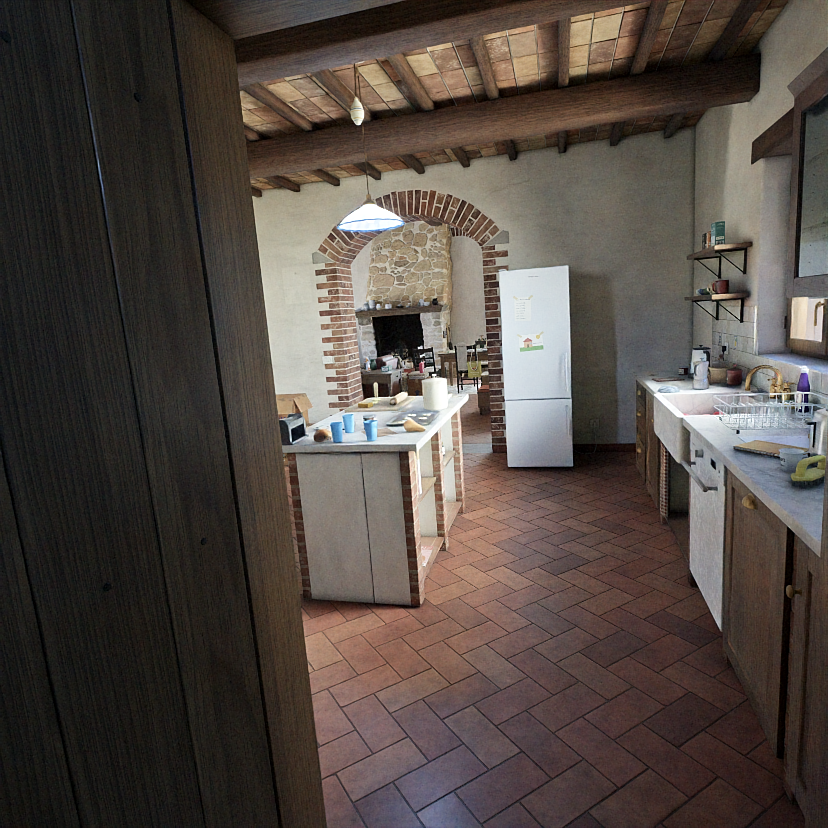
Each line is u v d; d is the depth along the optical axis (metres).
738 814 1.639
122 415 0.747
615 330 5.469
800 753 1.546
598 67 3.583
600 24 3.030
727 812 1.648
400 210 5.771
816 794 1.011
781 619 1.645
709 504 2.470
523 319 4.992
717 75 3.439
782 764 1.800
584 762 1.866
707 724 1.991
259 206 6.157
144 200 0.776
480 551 3.567
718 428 2.556
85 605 0.701
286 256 6.188
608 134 5.038
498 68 3.486
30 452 0.640
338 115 4.075
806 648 1.489
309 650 2.628
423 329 13.062
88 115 0.703
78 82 0.689
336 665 2.497
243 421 1.057
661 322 5.351
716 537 2.370
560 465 5.156
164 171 0.806
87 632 0.704
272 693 1.110
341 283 6.192
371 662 2.499
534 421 5.140
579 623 2.681
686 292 5.247
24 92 0.631
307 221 6.050
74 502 0.688
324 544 3.021
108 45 0.725
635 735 1.965
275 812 1.043
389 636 2.693
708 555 2.512
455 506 4.139
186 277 0.844
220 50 1.016
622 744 1.930
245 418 1.064
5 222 0.614
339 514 2.963
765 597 1.776
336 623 2.844
